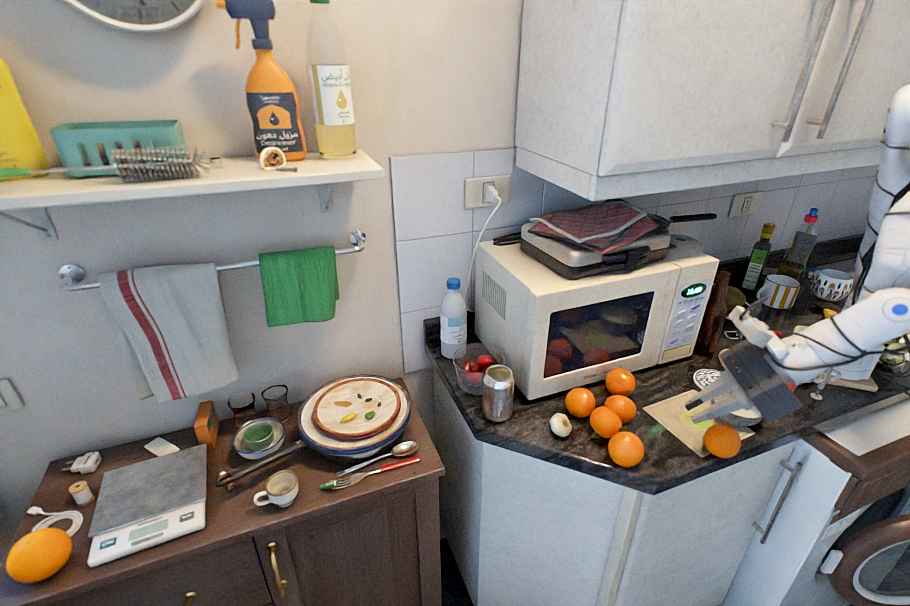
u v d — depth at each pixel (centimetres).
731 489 108.3
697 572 123.1
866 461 101.1
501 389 97.3
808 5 86.6
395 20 94.0
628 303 106.9
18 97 73.8
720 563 126.3
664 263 107.4
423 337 130.4
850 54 90.7
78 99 81.4
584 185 91.9
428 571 121.0
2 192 70.2
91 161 76.5
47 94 79.7
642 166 89.0
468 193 114.9
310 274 100.7
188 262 99.5
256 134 87.1
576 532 108.1
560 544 111.9
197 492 95.0
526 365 103.8
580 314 102.7
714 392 87.2
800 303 151.3
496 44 103.4
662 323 112.2
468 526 130.8
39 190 71.4
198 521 90.1
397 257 116.5
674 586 121.4
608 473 92.6
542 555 116.1
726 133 92.8
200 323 96.2
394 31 94.8
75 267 91.9
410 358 131.9
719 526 115.2
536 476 104.8
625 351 114.2
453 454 132.3
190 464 101.2
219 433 112.9
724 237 159.2
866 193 178.0
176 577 90.6
